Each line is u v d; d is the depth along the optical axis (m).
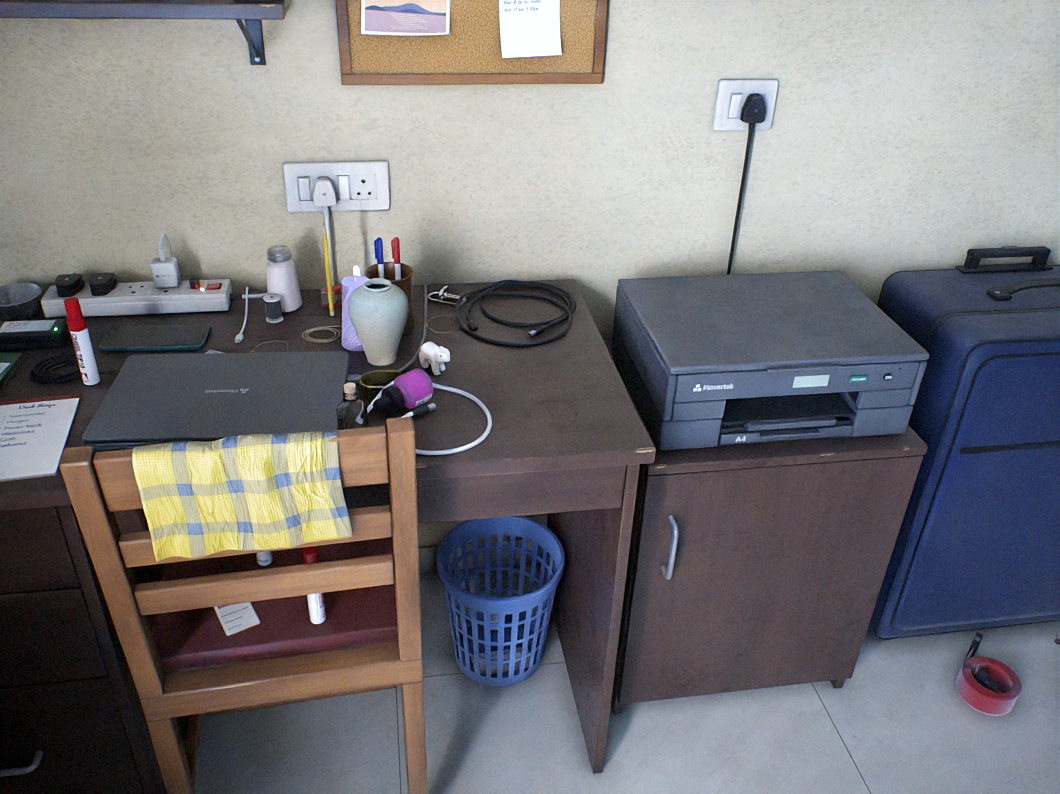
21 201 1.497
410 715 1.365
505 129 1.564
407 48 1.459
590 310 1.780
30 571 1.199
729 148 1.649
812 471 1.469
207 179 1.527
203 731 1.686
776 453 1.446
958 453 1.644
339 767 1.630
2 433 1.196
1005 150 1.742
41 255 1.550
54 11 1.142
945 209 1.789
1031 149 1.750
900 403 1.459
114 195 1.516
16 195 1.491
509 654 1.839
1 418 1.226
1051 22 1.621
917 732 1.735
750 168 1.676
